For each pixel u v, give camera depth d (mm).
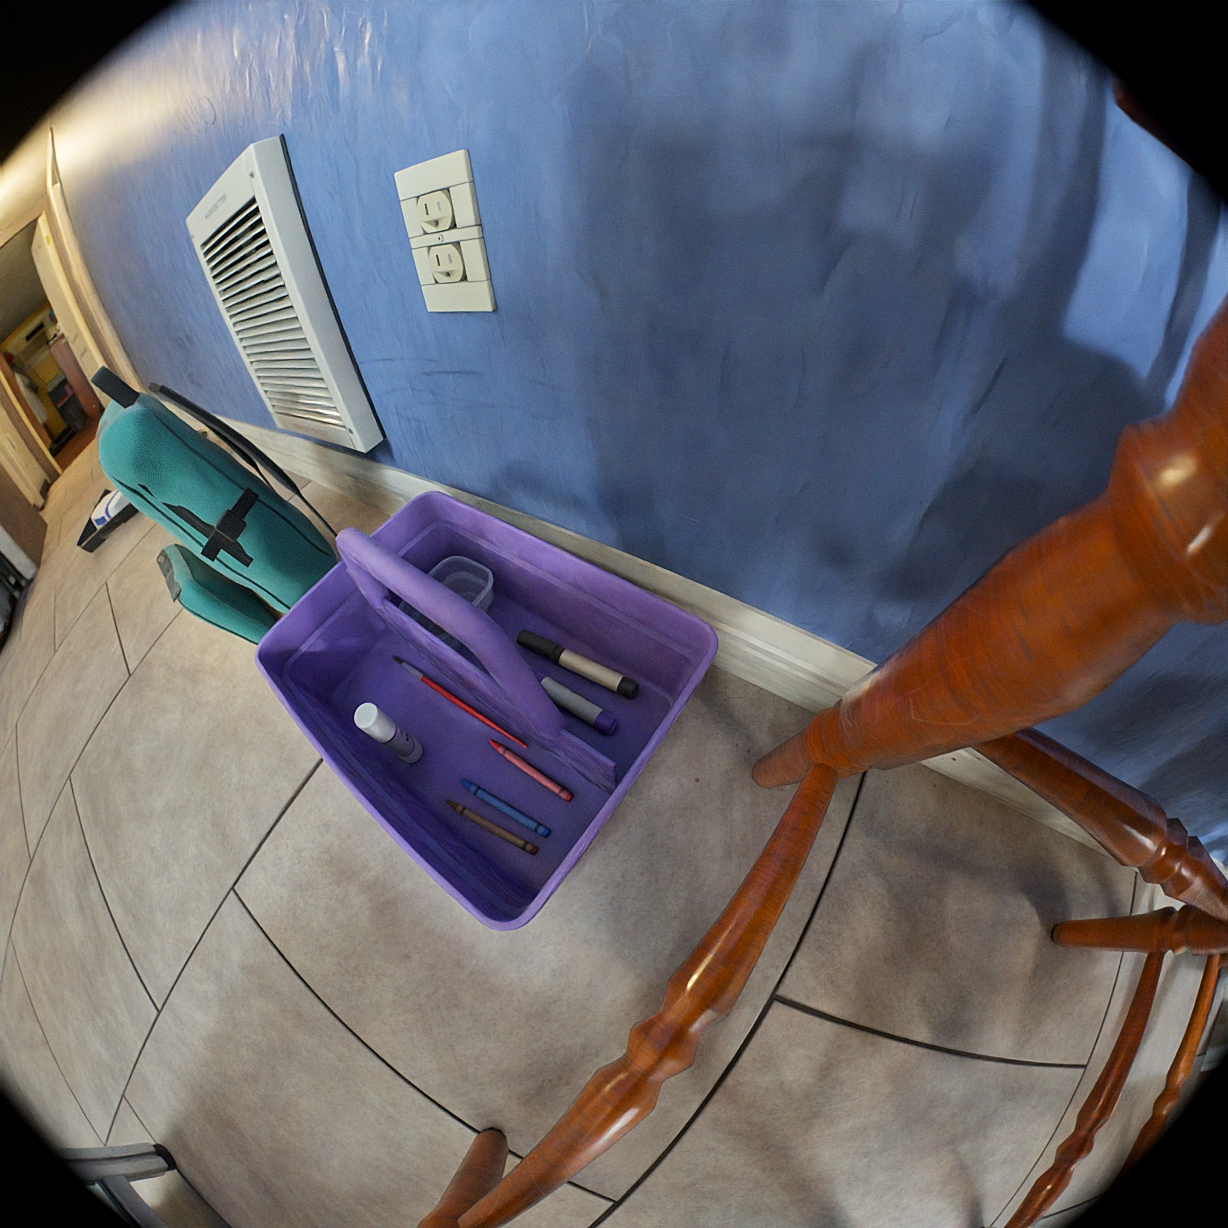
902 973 242
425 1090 213
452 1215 80
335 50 82
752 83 82
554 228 184
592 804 351
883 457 195
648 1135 192
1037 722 80
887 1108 170
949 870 283
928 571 225
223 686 437
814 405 197
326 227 233
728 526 297
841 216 117
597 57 90
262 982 252
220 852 322
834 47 50
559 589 397
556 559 373
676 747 376
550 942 291
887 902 280
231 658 460
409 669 425
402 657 443
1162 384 62
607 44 82
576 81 104
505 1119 202
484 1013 257
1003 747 116
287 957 271
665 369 229
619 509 346
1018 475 150
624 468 309
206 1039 200
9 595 637
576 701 384
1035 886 250
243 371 518
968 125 50
